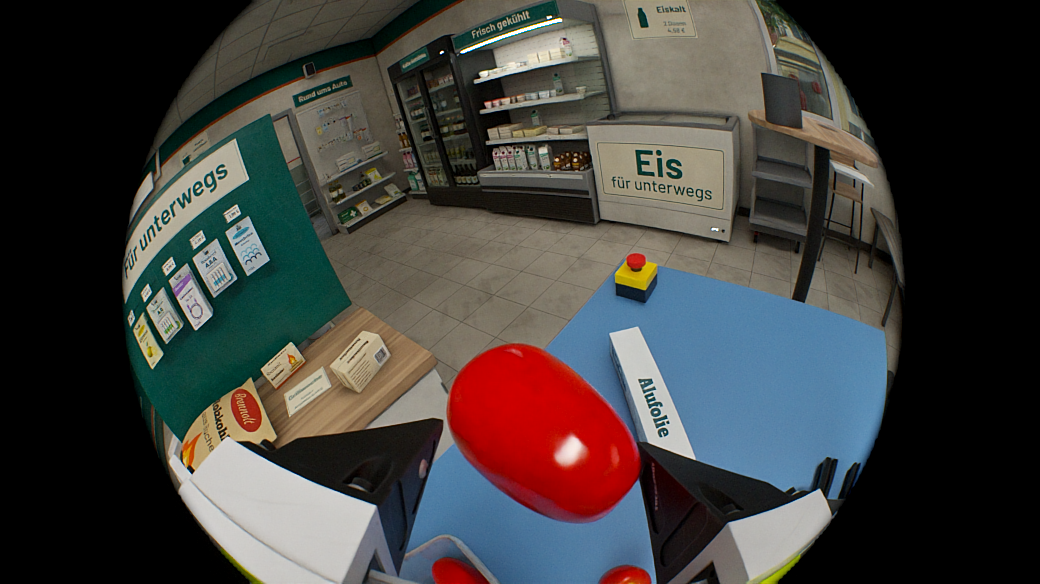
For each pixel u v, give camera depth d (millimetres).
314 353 858
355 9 2436
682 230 2247
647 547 280
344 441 76
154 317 418
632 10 1870
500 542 330
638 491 346
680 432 349
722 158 1728
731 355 469
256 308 741
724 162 1734
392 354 781
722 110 1979
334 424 622
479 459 101
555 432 92
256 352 757
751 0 1085
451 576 258
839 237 1713
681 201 2122
